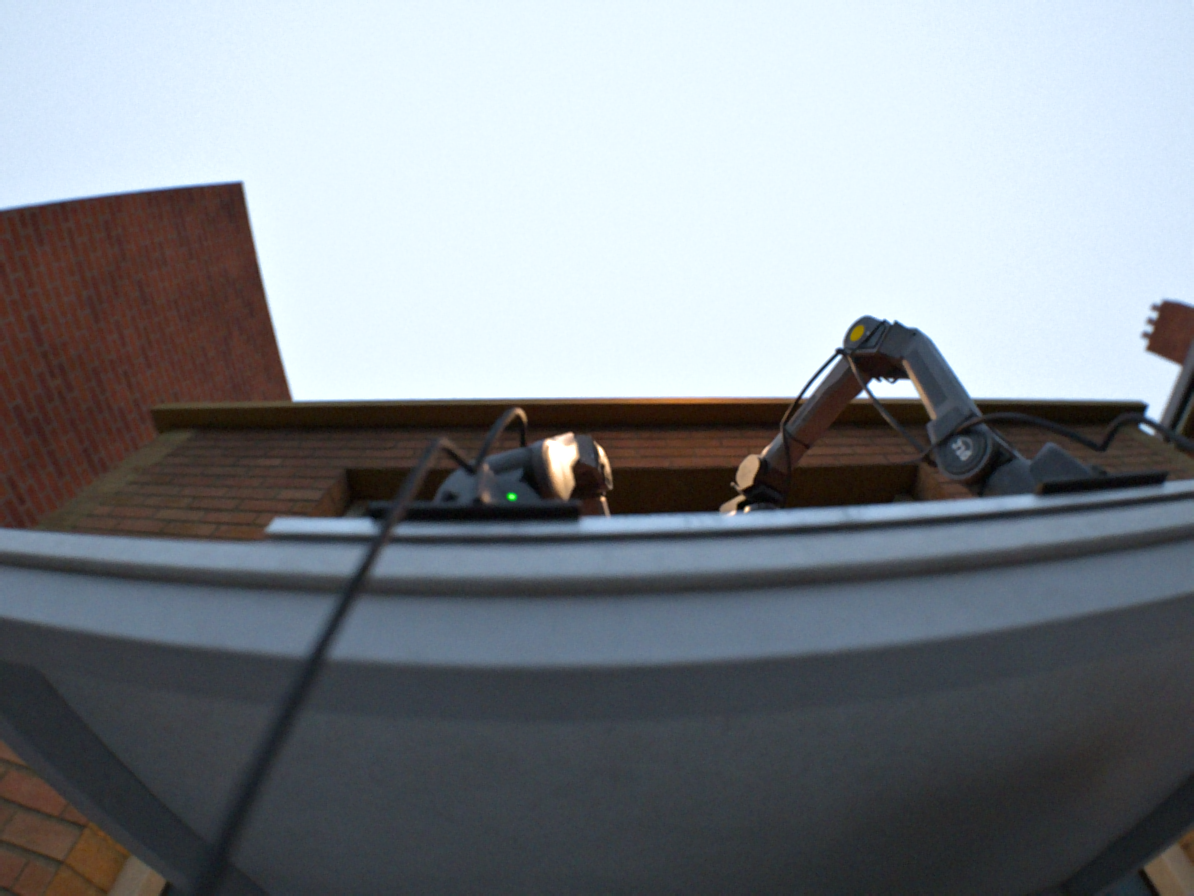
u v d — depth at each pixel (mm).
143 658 216
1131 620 218
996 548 250
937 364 550
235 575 248
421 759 329
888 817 402
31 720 289
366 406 2149
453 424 2196
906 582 246
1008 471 400
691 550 263
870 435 2115
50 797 696
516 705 224
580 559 259
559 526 303
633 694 220
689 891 471
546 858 416
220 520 1547
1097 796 446
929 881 523
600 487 700
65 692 317
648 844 402
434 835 395
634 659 214
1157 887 691
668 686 218
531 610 241
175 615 227
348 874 460
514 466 426
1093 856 584
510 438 2090
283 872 474
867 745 333
